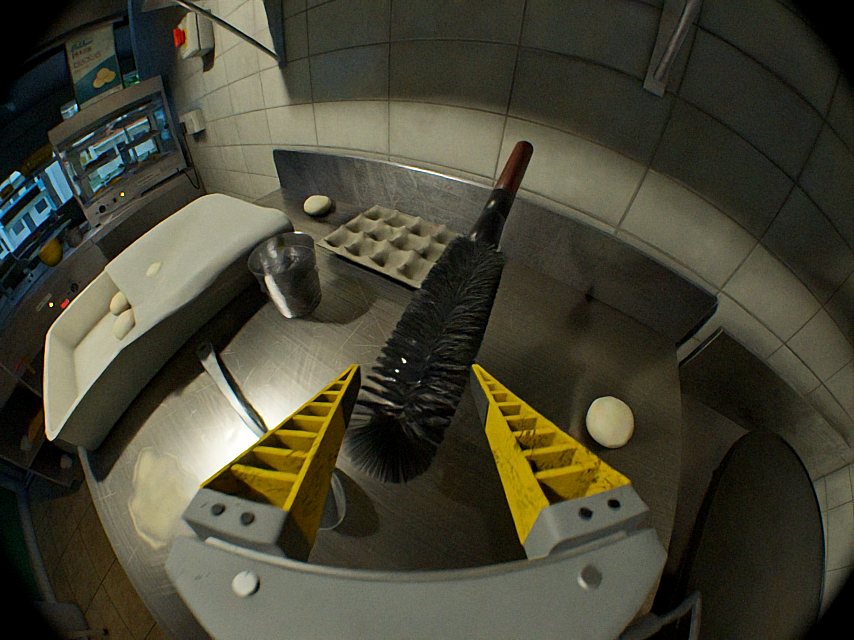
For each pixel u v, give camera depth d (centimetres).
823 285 11.0
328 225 46.4
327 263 39.0
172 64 40.2
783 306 17.9
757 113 9.0
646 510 5.1
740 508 16.5
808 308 14.3
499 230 20.0
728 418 31.6
